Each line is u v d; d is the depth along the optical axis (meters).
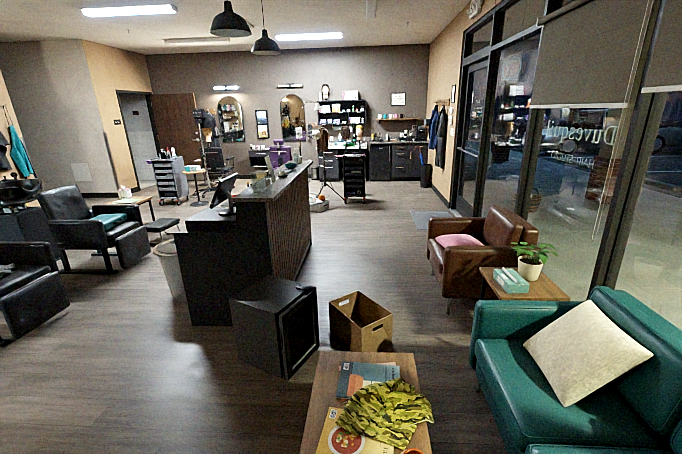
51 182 6.853
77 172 6.738
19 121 6.476
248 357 2.183
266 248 2.381
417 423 1.309
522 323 1.764
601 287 1.604
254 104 7.803
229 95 7.774
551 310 1.735
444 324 2.583
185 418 1.843
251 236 2.358
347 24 5.377
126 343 2.461
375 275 3.370
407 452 1.143
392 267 3.531
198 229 2.445
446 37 5.673
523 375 1.512
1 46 6.040
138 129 8.180
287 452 1.645
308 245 4.056
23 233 3.559
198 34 5.798
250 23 5.166
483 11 3.868
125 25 5.096
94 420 1.845
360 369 1.571
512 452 1.395
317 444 1.239
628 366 1.273
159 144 8.165
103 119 6.407
